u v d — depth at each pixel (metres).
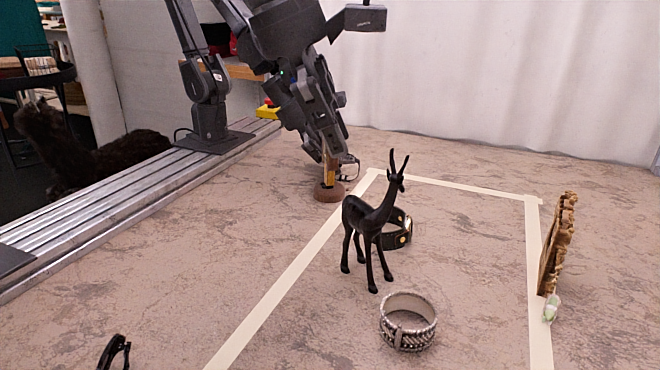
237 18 0.739
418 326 0.486
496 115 1.025
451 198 0.781
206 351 0.449
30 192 2.623
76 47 2.582
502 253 0.622
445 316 0.501
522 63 0.952
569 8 0.876
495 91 1.008
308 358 0.443
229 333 0.473
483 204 0.761
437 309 0.512
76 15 2.493
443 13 0.973
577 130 0.965
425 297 0.484
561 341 0.468
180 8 0.807
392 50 1.047
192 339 0.464
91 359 0.438
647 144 0.918
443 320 0.495
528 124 1.015
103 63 2.677
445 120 1.075
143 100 2.982
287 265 0.589
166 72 2.780
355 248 0.629
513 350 0.456
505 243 0.646
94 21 2.562
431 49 1.023
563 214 0.494
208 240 0.643
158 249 0.620
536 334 0.477
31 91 3.653
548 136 0.991
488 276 0.572
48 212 0.645
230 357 0.442
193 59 0.820
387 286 0.550
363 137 1.087
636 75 0.876
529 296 0.535
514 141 1.045
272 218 0.706
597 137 0.946
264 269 0.580
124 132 2.944
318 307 0.513
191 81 0.836
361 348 0.456
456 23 0.968
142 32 2.722
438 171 0.894
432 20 0.997
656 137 0.906
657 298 0.535
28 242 0.563
